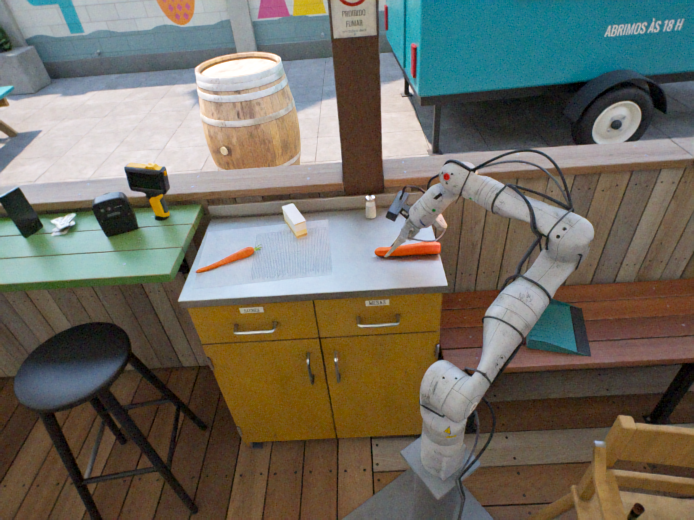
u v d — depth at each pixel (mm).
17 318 1981
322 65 6149
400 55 3834
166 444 1908
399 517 1608
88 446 1926
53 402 1229
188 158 4118
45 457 1902
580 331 1652
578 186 1588
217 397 2074
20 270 1361
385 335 1401
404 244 1409
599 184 1585
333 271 1331
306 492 1711
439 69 3215
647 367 2037
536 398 1954
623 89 3215
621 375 2014
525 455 1763
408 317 1349
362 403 1639
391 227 1486
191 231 1481
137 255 1379
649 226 1705
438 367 879
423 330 1387
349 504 1667
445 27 3042
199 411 2022
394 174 1561
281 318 1344
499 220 1679
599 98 3259
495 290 1856
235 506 1690
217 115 2946
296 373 1518
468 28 3055
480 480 1701
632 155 1547
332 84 5480
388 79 5480
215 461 1834
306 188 1557
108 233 1454
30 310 1948
